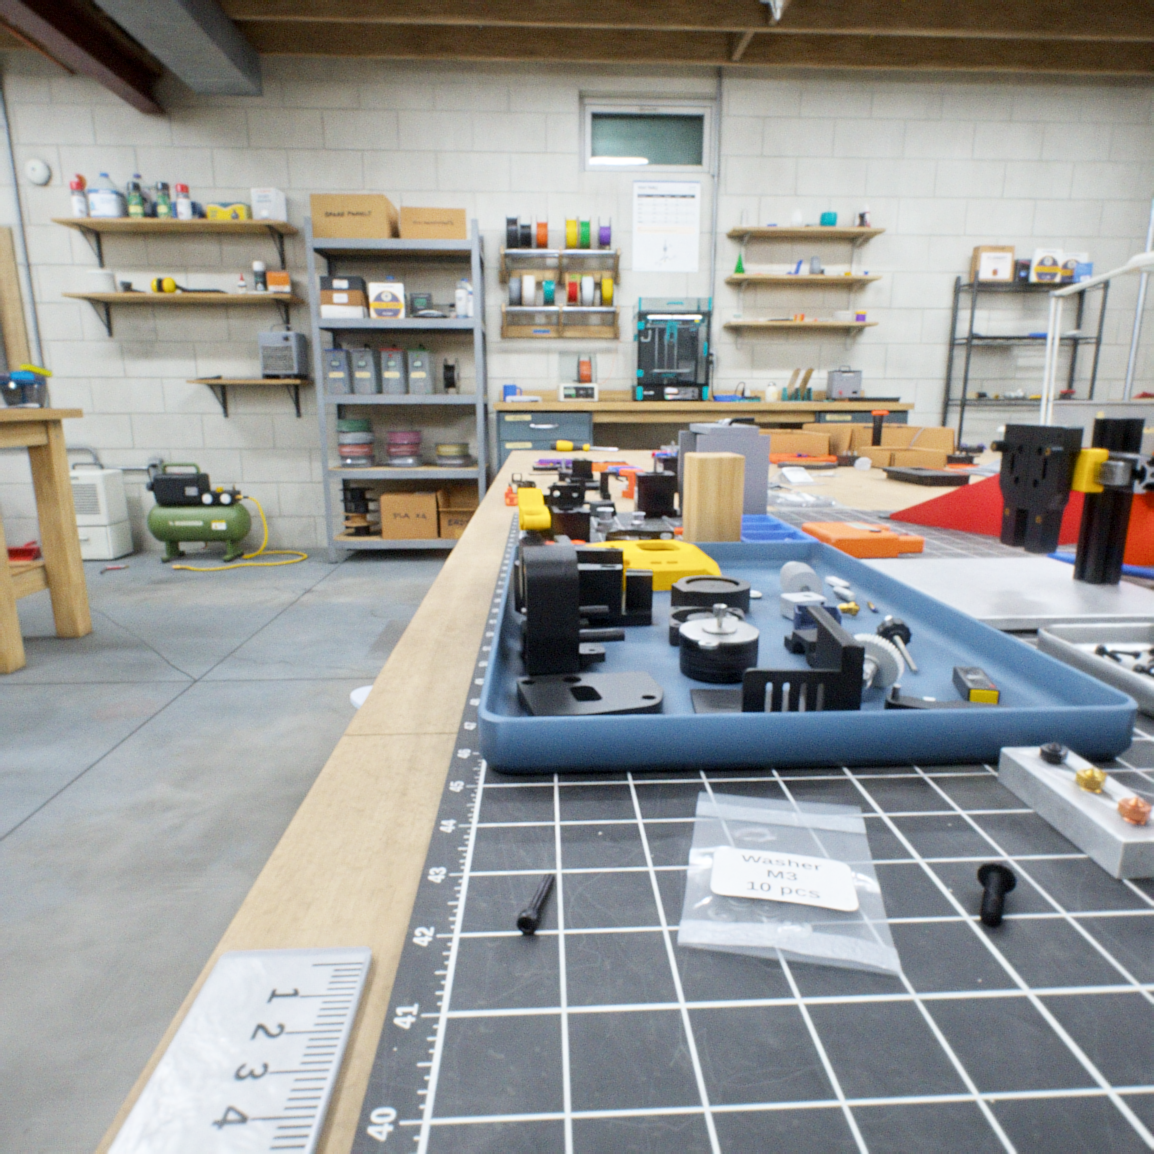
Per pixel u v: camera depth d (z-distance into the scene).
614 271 4.515
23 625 3.196
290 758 2.007
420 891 0.208
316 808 0.256
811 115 4.434
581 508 0.728
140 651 2.865
